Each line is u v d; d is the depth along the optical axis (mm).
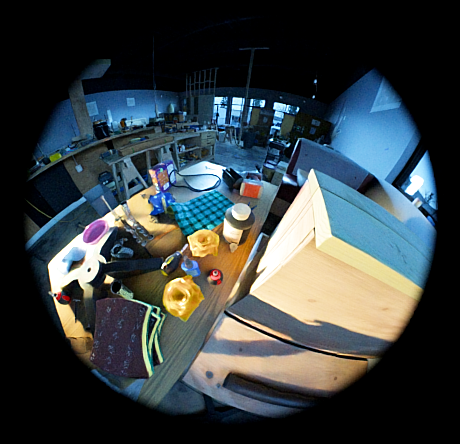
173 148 1848
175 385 346
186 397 294
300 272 130
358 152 1346
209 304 236
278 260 172
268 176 2264
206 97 5104
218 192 550
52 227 865
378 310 86
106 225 304
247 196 562
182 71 3784
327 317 157
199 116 6091
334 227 78
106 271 192
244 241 362
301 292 151
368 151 1078
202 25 1245
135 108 5193
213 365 340
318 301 143
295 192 1221
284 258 150
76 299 147
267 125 4832
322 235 83
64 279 150
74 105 942
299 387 234
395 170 619
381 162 810
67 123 2232
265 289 195
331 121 3117
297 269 130
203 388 249
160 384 94
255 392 219
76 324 107
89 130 1608
